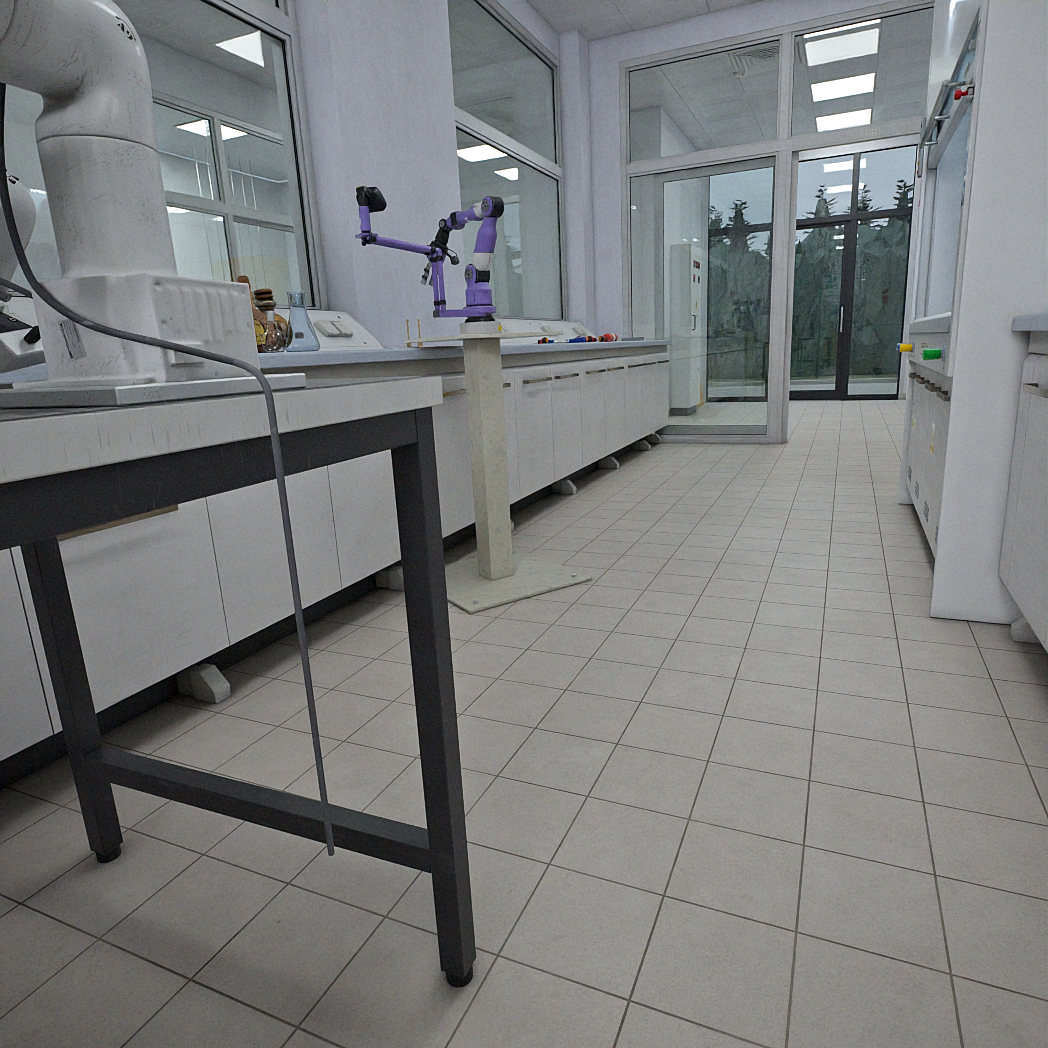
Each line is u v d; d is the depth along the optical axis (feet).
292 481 6.458
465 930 3.163
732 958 3.291
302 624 1.821
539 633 7.164
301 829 3.364
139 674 5.131
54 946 3.553
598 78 18.744
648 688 5.908
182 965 3.402
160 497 1.595
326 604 7.974
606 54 18.522
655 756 4.931
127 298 1.610
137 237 1.709
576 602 7.982
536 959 3.338
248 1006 3.168
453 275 12.949
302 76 9.925
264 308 7.055
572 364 12.899
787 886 3.706
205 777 3.693
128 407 1.489
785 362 18.736
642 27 17.952
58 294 1.633
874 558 9.014
